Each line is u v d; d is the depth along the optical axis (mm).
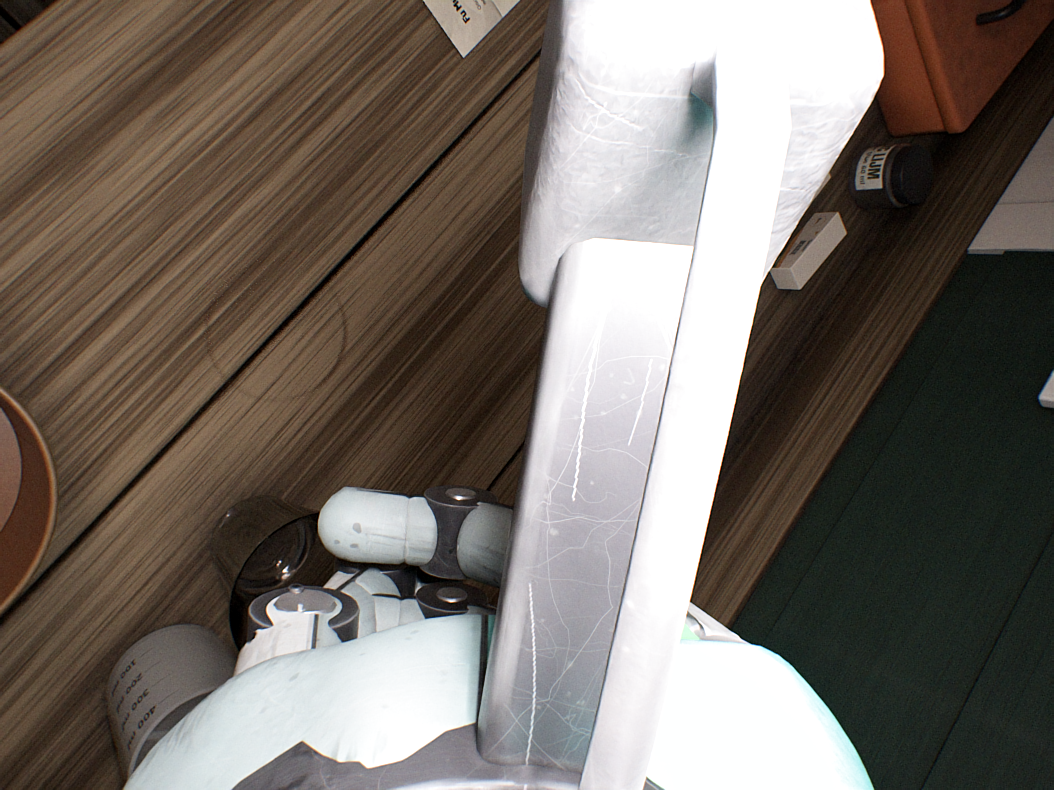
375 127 529
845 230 786
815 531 669
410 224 553
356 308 539
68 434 453
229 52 473
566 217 53
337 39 508
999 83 811
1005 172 810
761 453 747
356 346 543
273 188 498
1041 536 562
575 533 57
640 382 56
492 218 589
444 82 553
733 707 75
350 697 70
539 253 57
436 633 79
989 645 535
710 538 715
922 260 795
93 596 472
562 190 51
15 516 430
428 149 553
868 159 804
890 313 772
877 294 799
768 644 620
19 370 436
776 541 673
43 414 445
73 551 465
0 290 426
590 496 57
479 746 61
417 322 566
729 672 80
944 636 554
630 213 52
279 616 131
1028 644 518
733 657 83
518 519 58
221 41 470
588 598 58
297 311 522
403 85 536
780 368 800
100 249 450
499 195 590
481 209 583
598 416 56
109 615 479
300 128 502
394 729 64
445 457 594
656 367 56
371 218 536
